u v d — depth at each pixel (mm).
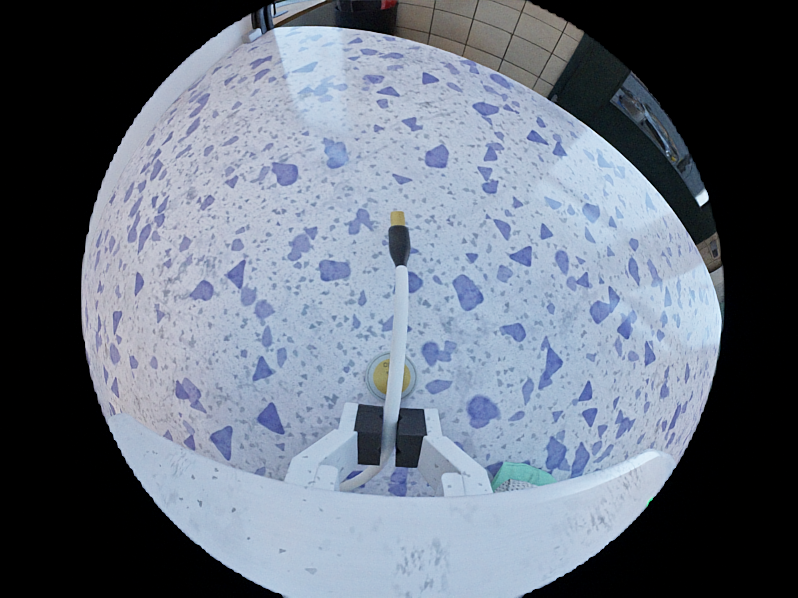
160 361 127
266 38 186
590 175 169
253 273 141
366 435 87
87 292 124
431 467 84
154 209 143
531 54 661
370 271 145
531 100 179
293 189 151
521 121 172
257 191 149
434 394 136
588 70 554
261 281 140
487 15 560
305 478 63
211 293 137
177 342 131
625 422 138
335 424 131
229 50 177
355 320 140
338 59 175
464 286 147
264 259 143
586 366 143
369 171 155
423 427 91
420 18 689
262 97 164
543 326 146
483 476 69
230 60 177
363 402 133
